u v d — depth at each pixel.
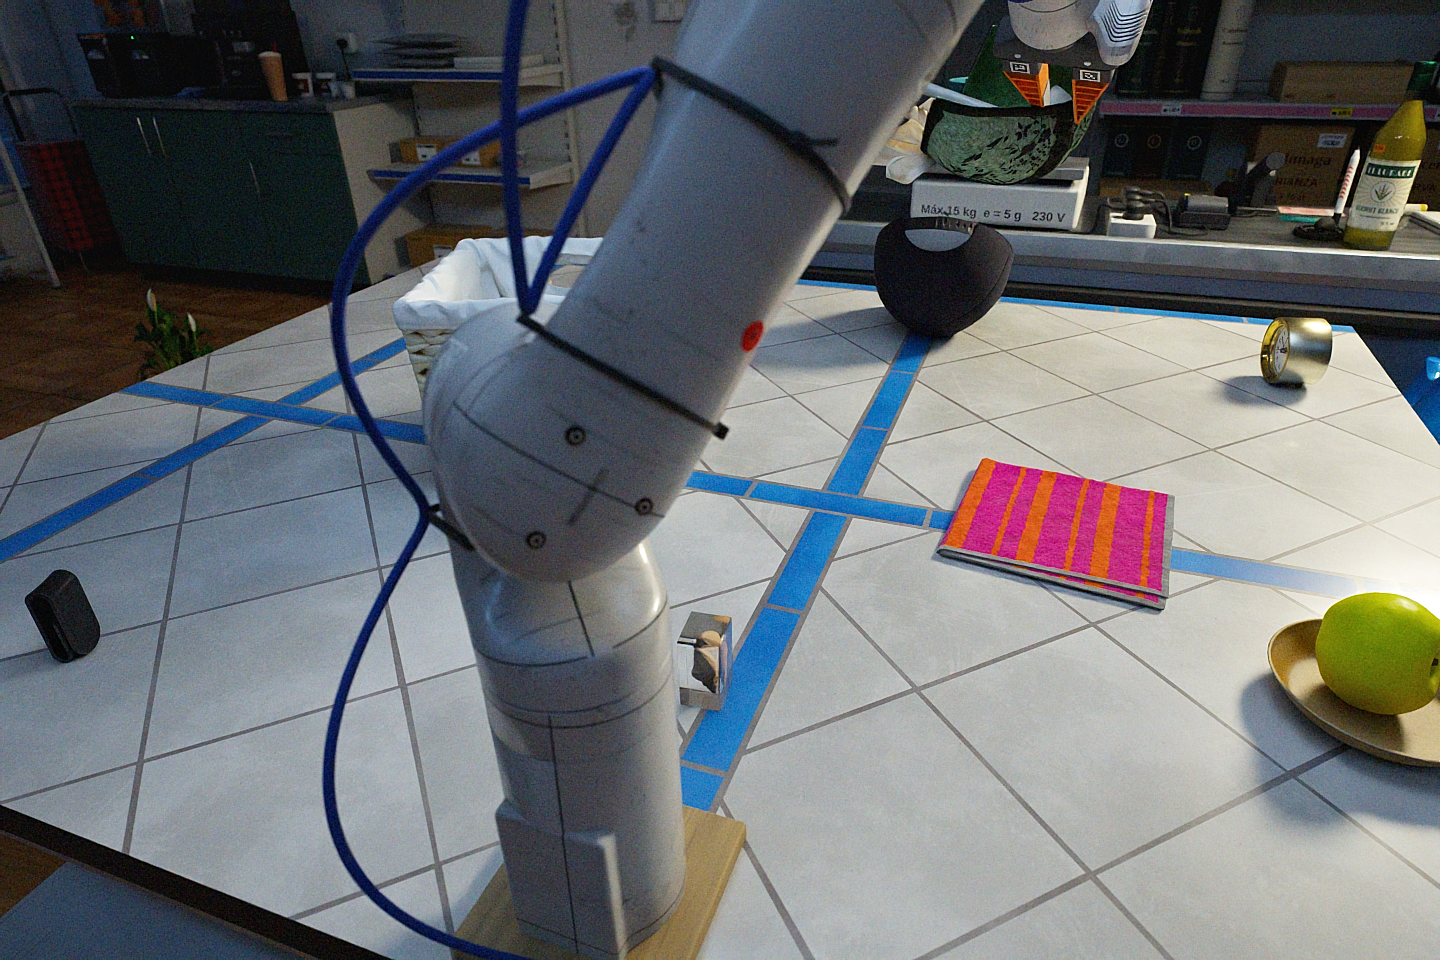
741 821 0.551
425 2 3.839
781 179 0.295
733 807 0.560
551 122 3.908
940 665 0.674
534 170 3.769
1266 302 1.703
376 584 0.781
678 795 0.457
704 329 0.307
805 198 0.303
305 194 3.924
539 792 0.406
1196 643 0.691
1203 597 0.743
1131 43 0.701
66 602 0.681
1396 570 0.771
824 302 1.462
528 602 0.384
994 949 0.475
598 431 0.305
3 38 4.446
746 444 1.009
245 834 0.549
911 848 0.531
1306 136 2.753
